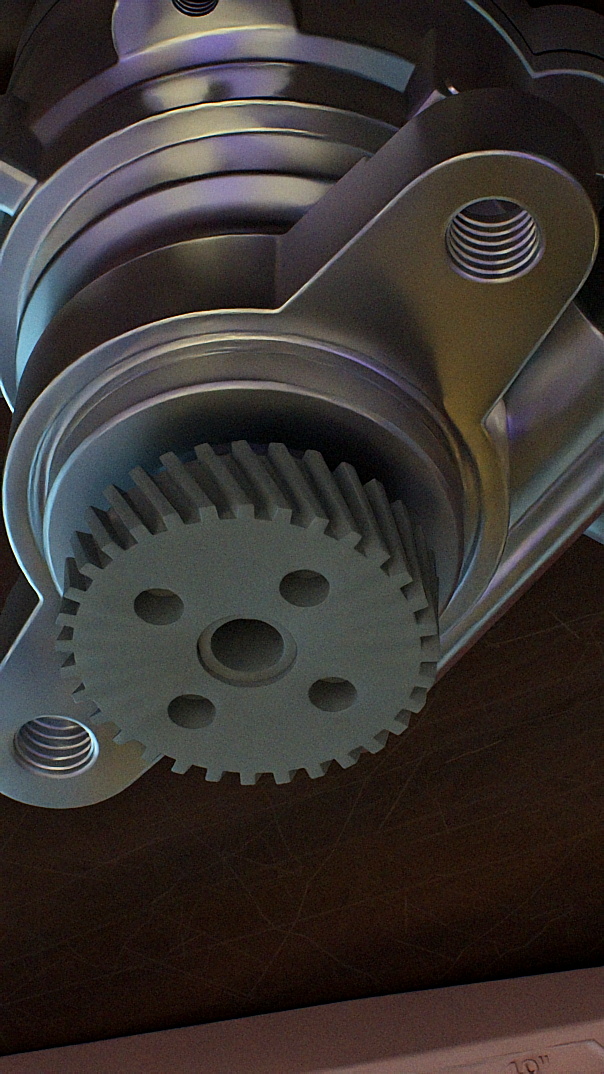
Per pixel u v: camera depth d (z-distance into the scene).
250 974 0.506
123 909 0.496
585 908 0.492
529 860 0.484
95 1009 0.514
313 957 0.503
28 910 0.497
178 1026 0.516
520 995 0.495
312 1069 0.494
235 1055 0.503
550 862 0.484
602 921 0.494
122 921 0.498
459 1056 0.490
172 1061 0.506
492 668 0.456
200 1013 0.514
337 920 0.496
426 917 0.495
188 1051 0.507
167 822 0.482
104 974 0.508
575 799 0.474
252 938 0.500
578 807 0.475
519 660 0.454
